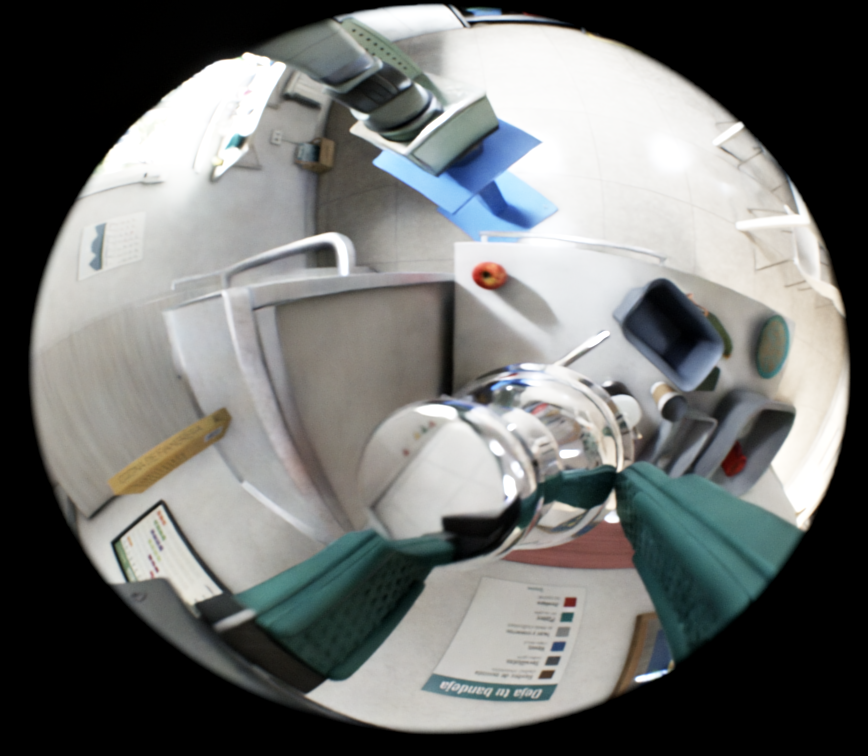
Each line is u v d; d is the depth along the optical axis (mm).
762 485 242
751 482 237
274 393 184
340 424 295
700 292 308
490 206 961
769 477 242
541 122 730
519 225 1106
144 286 561
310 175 1261
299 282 185
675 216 717
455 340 570
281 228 1279
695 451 367
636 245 914
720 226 570
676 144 412
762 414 271
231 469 410
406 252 1406
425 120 277
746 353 282
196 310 196
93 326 189
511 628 205
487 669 118
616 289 394
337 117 1007
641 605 163
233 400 229
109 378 271
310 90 603
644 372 431
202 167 521
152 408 439
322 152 1100
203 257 850
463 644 180
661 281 255
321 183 1351
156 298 410
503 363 551
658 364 304
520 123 778
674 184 609
